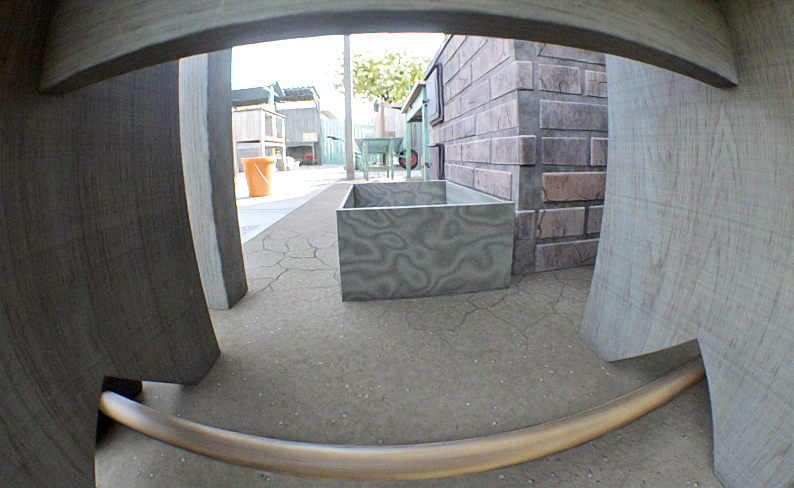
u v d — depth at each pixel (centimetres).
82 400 11.2
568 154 54.7
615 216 28.6
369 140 294.1
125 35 10.5
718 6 9.8
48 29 10.1
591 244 57.0
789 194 6.2
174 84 27.3
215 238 44.5
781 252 6.7
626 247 26.5
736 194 12.2
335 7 10.6
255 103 895.7
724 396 8.5
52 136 12.5
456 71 94.2
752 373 6.4
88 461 8.4
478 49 71.8
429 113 137.2
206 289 45.6
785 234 6.5
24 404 5.5
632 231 25.7
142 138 22.8
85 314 14.4
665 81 19.3
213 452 16.0
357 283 50.6
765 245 8.6
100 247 17.2
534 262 57.6
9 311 7.3
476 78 75.9
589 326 31.9
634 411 16.2
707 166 15.5
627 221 26.6
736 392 7.3
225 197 48.1
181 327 26.7
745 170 11.2
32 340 8.7
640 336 22.4
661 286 20.6
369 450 17.7
